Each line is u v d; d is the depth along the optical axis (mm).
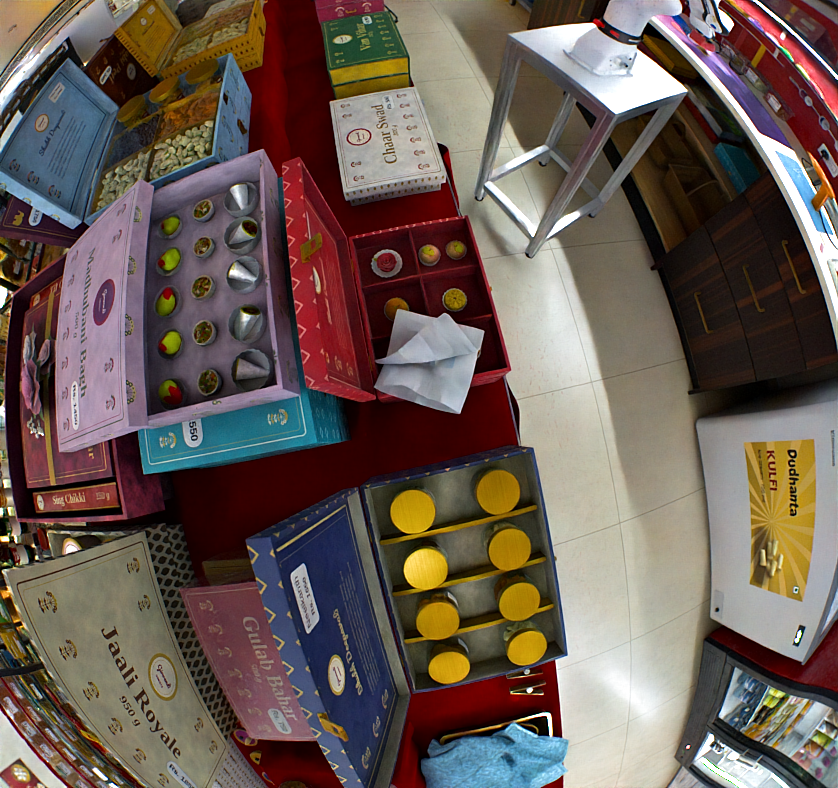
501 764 488
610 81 672
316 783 416
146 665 333
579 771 1102
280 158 693
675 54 965
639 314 1438
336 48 674
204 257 456
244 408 436
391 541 519
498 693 579
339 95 750
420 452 650
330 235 544
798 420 758
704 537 1295
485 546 516
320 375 341
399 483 559
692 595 1256
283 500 637
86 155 432
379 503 554
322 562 366
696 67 678
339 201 722
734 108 632
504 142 1563
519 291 1449
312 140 749
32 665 366
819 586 529
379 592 482
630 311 1439
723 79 653
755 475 980
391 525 549
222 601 425
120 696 239
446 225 604
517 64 789
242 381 434
